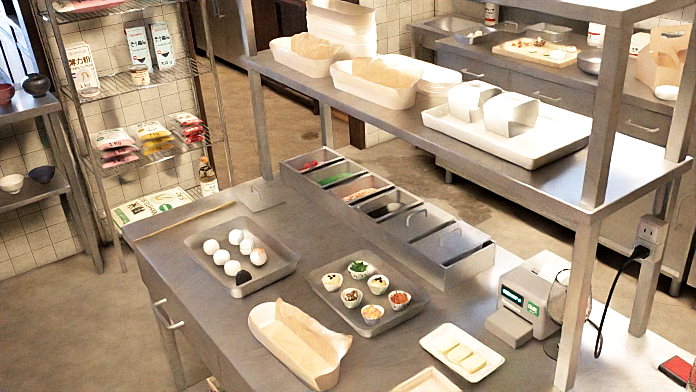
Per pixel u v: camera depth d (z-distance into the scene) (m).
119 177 3.287
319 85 1.594
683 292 2.760
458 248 1.522
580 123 1.260
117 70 3.076
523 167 1.145
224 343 1.387
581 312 1.120
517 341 1.311
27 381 2.513
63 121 3.017
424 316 1.428
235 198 1.958
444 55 3.329
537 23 3.352
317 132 4.510
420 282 1.537
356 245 1.693
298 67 1.690
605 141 0.951
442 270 1.474
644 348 1.302
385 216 1.676
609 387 1.218
